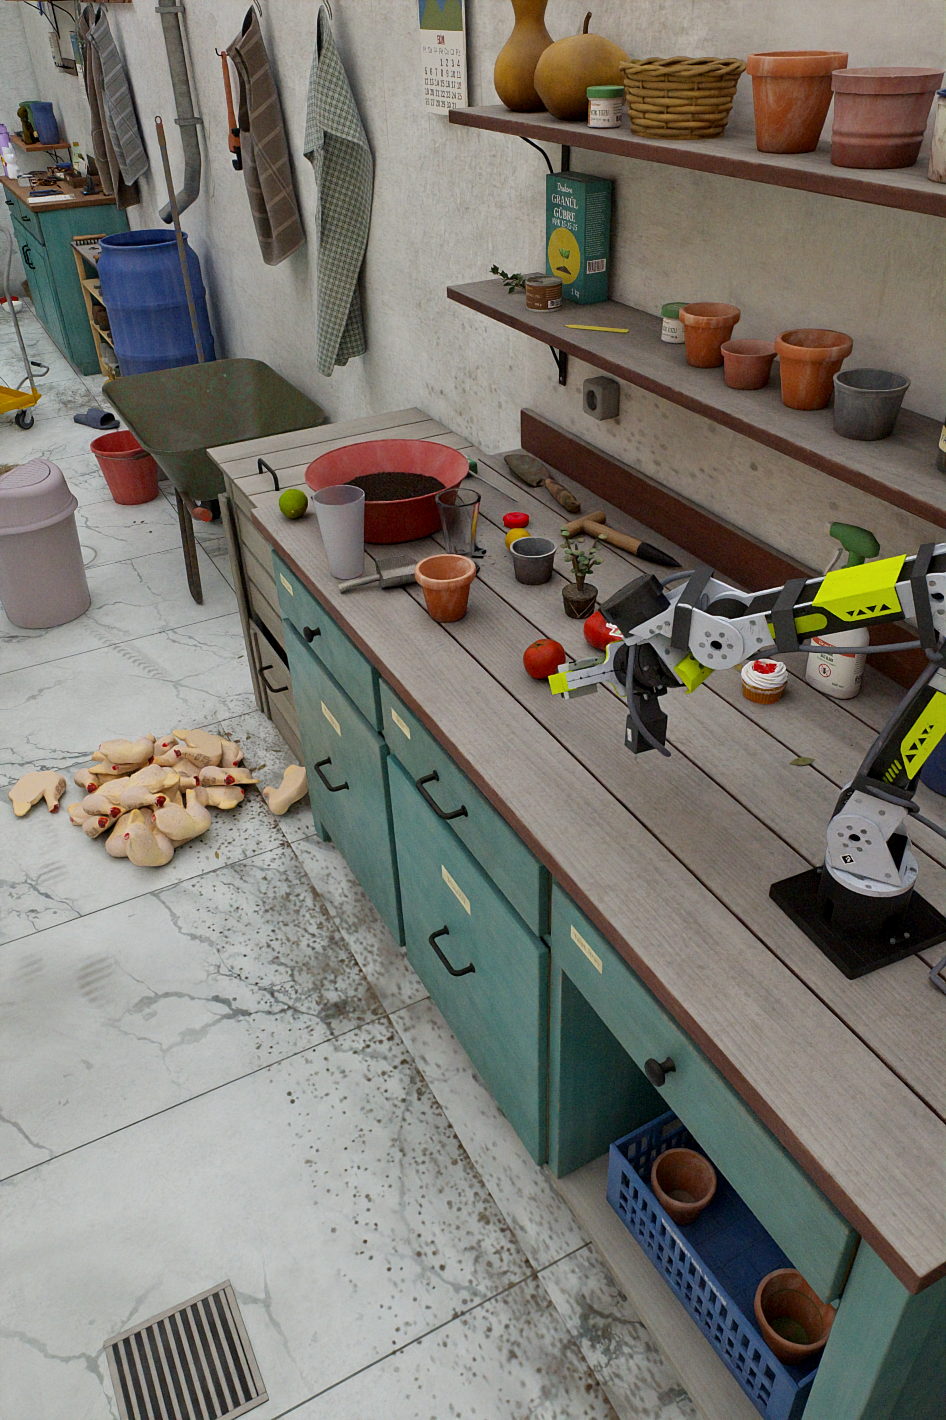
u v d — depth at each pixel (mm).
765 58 1267
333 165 2751
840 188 1184
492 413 2505
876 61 1315
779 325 1594
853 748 1437
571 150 1928
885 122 1177
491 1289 1705
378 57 2497
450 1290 1707
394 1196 1842
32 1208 1844
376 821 2015
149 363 4294
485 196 2247
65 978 2271
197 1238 1791
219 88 3591
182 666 3296
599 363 1672
